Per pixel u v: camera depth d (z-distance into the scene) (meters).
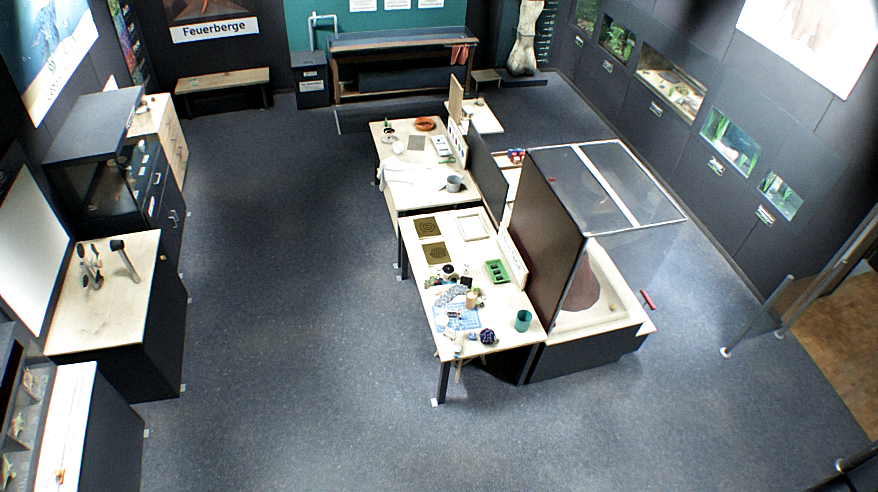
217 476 2.919
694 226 4.844
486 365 3.619
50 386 2.376
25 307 2.489
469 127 3.996
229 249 4.347
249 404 3.300
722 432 3.240
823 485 2.903
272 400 3.334
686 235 4.739
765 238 3.988
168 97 4.648
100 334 2.739
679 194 5.055
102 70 4.084
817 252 3.462
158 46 5.487
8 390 1.990
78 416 2.309
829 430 3.209
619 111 5.874
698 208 4.798
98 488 2.296
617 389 3.498
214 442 3.081
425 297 3.204
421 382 3.498
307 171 5.206
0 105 2.458
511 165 4.187
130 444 2.826
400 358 3.634
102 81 4.073
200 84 5.709
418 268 3.382
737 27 3.855
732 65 4.020
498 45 6.693
